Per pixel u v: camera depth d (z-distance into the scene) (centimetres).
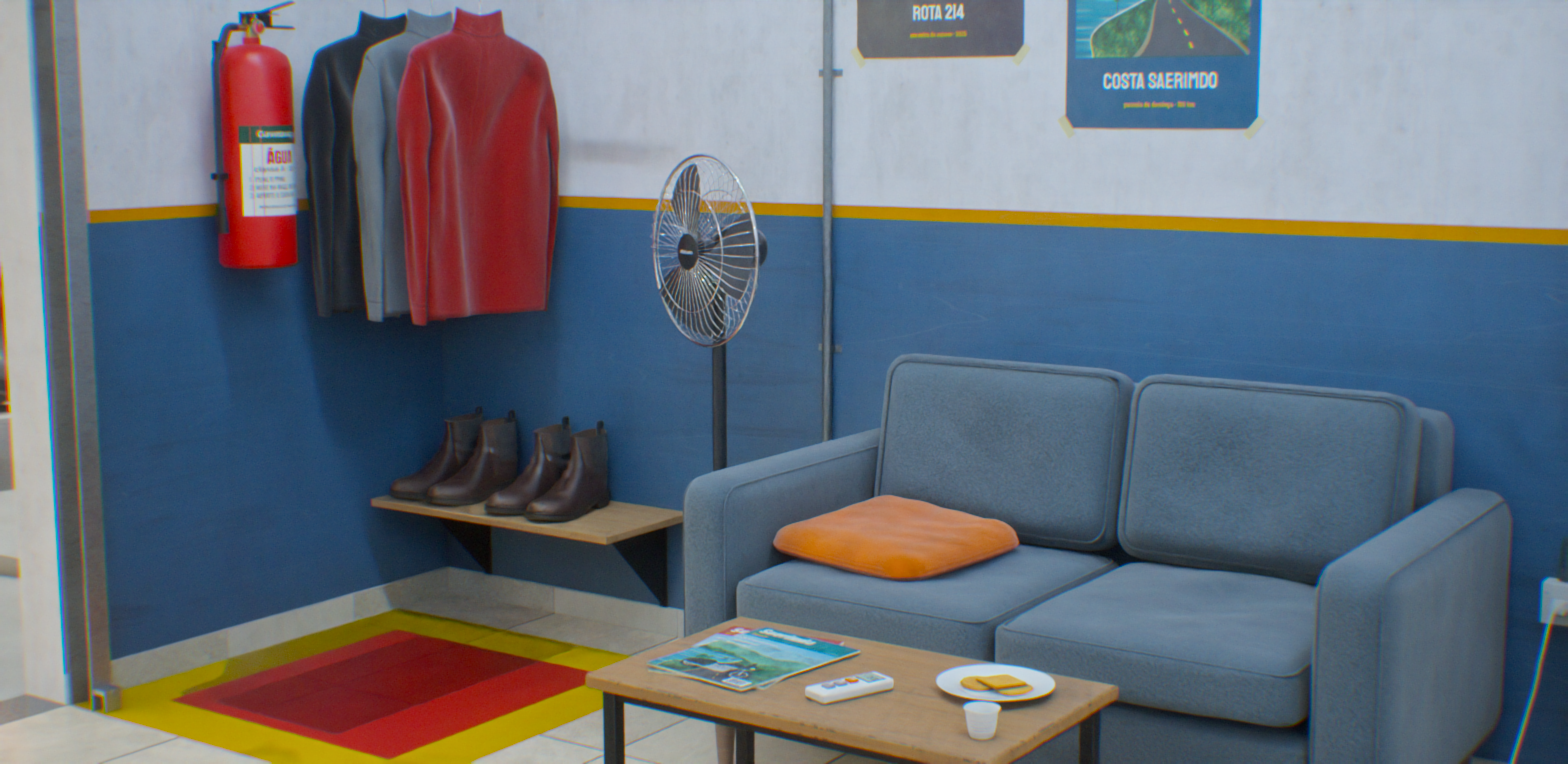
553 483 476.1
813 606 351.4
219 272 448.0
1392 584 295.1
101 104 418.0
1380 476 343.4
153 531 438.3
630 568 482.5
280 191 436.1
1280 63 372.0
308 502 476.3
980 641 333.6
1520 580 357.5
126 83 422.9
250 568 462.7
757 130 444.4
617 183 470.2
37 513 420.5
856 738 269.7
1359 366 370.2
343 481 485.5
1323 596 297.3
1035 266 407.5
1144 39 387.2
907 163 422.5
